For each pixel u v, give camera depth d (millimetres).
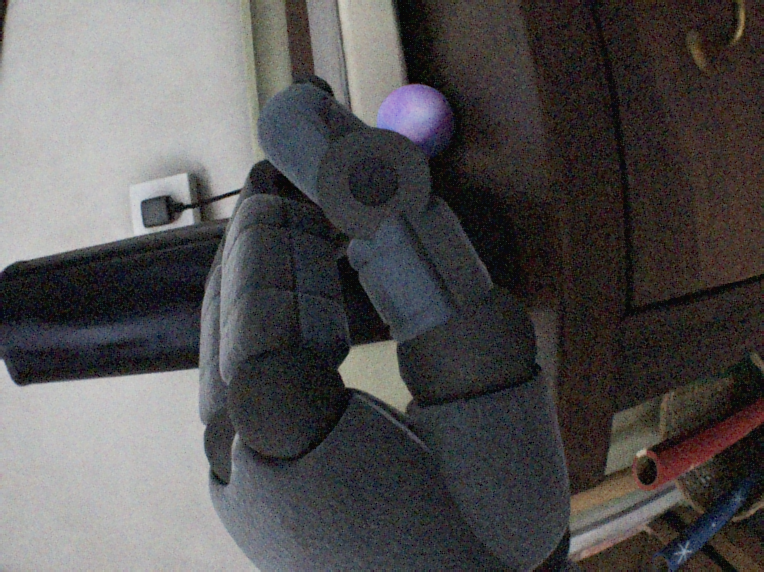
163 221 505
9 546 632
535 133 129
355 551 57
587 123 122
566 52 117
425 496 58
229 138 563
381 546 56
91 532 644
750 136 155
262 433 59
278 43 531
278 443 59
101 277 146
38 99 509
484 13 140
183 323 144
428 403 68
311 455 60
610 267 132
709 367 174
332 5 210
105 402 605
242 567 687
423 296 65
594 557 770
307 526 60
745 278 169
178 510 652
